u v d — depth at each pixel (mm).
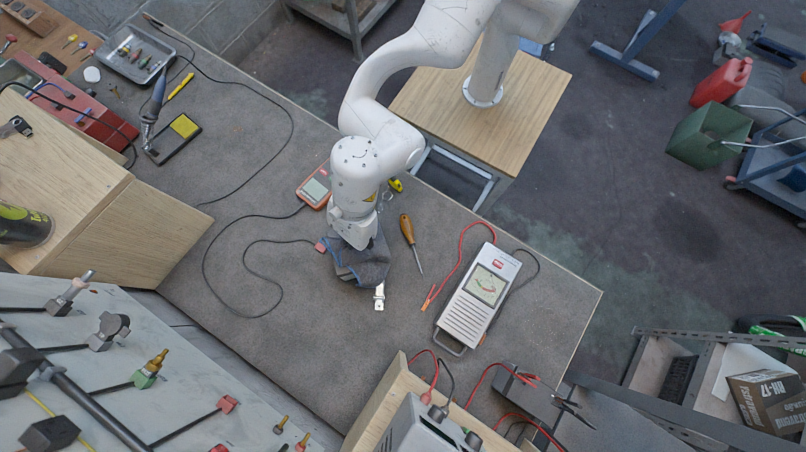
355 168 390
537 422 708
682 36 2126
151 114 780
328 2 1914
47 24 1032
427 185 863
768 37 2016
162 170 857
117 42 952
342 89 1958
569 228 1739
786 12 2203
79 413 328
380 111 438
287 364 731
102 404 356
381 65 416
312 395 714
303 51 2032
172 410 415
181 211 705
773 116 1812
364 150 403
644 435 705
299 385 719
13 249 512
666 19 1710
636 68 2001
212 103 918
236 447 427
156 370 425
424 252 809
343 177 399
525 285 791
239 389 566
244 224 820
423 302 775
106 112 778
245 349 738
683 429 1094
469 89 898
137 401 392
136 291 734
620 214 1768
